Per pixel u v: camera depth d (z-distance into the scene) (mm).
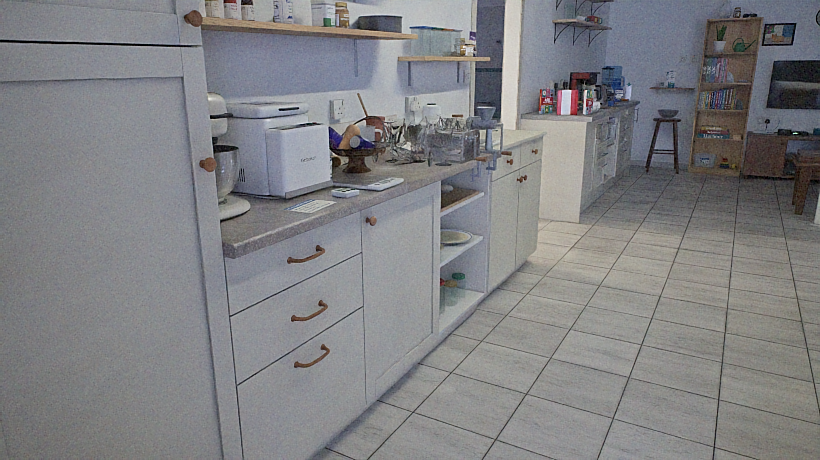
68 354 1116
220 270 1417
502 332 2918
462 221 3076
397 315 2261
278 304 1622
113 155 1143
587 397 2346
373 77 2914
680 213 5196
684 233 4588
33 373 1062
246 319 1519
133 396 1256
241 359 1522
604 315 3107
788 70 6475
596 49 7002
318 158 1938
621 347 2756
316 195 1909
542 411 2253
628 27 7288
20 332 1033
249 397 1568
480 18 8214
